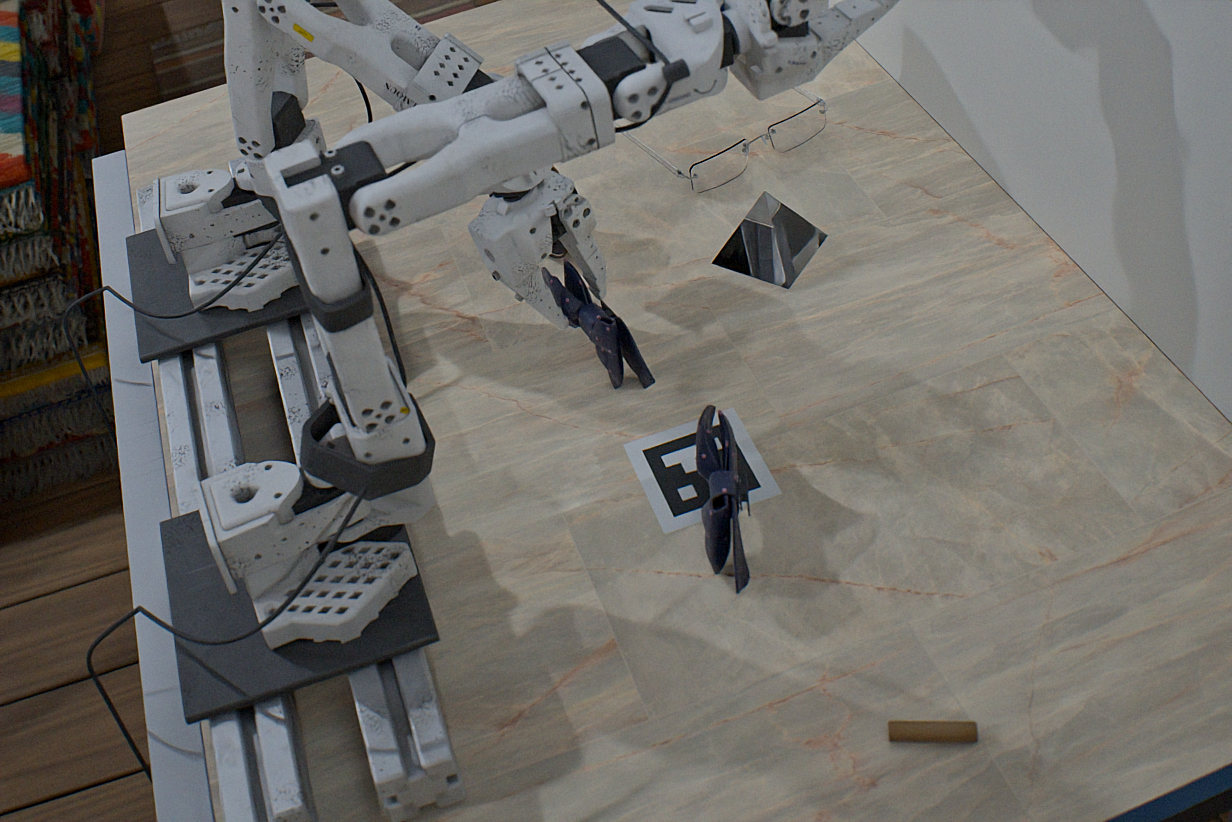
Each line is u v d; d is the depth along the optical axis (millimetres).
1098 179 879
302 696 774
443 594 815
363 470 731
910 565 773
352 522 762
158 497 918
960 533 783
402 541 794
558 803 696
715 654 750
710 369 922
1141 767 652
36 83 2286
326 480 745
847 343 918
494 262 900
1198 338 816
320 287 674
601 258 940
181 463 881
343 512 756
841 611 757
